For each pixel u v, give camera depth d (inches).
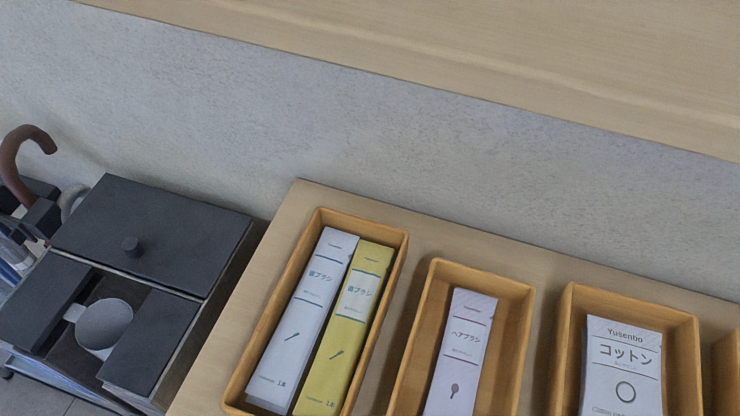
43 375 51.45
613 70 6.26
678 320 19.87
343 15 6.76
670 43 6.62
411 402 18.80
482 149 19.37
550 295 21.69
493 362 19.75
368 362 19.37
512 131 18.14
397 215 23.87
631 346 19.07
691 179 17.22
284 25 6.87
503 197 21.25
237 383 17.85
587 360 18.89
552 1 7.09
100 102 25.52
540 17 6.86
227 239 27.04
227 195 29.09
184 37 19.73
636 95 6.04
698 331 19.10
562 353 18.45
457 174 21.02
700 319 21.22
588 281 22.13
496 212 22.22
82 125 28.05
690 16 6.99
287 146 23.34
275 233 23.11
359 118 20.22
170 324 24.50
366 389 19.22
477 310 20.28
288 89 20.20
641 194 18.54
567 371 19.62
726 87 6.14
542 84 6.29
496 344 20.17
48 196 28.76
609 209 19.73
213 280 25.62
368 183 23.61
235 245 26.85
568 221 21.12
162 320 24.60
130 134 27.12
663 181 17.70
